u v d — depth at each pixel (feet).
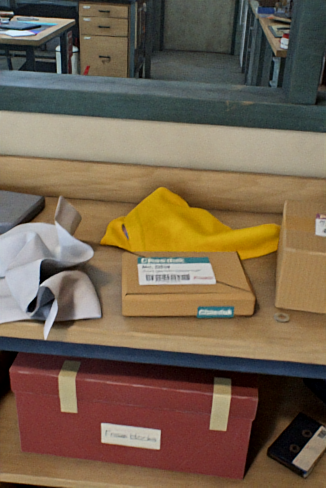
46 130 3.275
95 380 2.664
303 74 2.991
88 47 17.370
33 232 2.529
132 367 2.753
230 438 2.752
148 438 2.815
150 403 2.691
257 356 2.285
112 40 17.216
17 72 3.427
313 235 2.463
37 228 2.814
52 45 23.407
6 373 3.469
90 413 2.781
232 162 3.276
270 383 3.521
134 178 3.309
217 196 3.321
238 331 2.325
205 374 2.733
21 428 2.887
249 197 3.307
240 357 2.385
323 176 3.272
